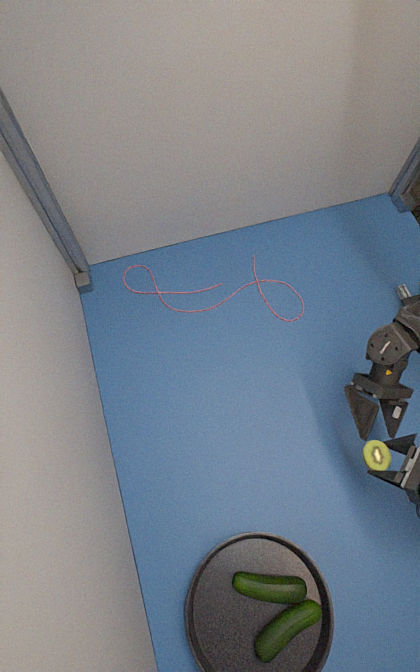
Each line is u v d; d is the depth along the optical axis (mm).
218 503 865
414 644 773
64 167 777
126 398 947
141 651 676
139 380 964
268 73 725
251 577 779
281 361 988
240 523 851
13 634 316
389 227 1144
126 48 615
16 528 369
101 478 741
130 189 881
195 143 820
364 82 805
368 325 1028
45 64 601
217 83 713
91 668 449
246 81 727
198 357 988
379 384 744
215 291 1057
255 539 837
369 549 835
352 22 684
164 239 1078
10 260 563
